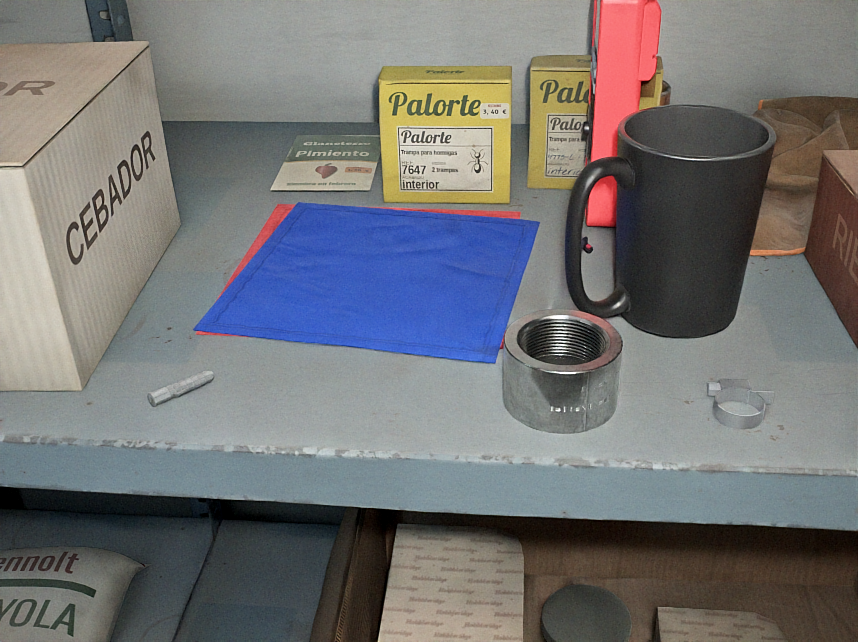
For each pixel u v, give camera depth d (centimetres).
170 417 53.5
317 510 123.4
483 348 58.1
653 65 63.9
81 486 53.6
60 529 121.6
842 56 87.8
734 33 87.7
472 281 65.1
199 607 110.1
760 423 51.6
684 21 87.5
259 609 109.6
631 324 60.5
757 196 54.5
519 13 88.6
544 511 51.2
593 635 89.8
